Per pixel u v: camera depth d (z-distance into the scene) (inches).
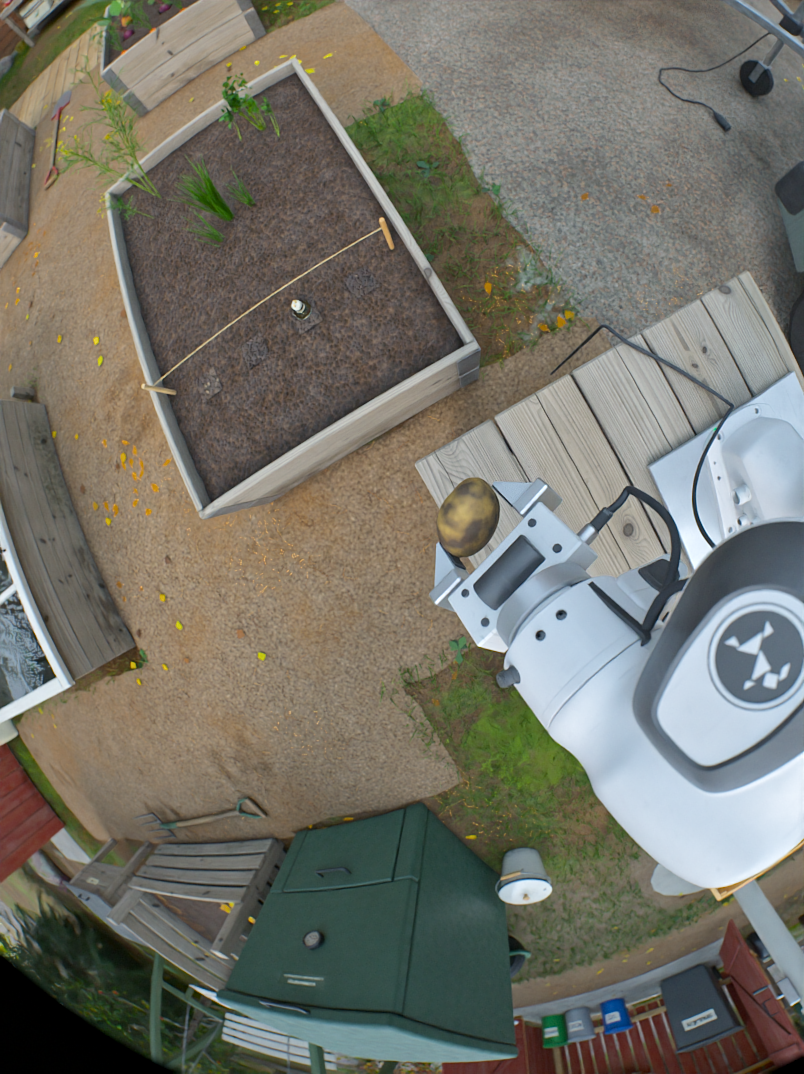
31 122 54.90
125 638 49.24
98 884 28.30
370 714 50.64
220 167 38.62
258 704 50.58
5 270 53.06
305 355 37.88
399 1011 13.22
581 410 21.41
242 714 50.49
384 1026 10.46
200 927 32.98
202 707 50.46
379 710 50.67
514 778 49.16
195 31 43.91
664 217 52.98
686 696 4.75
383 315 38.04
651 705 5.12
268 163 38.58
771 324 21.57
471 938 30.45
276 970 17.90
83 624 42.43
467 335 35.89
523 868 44.51
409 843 41.12
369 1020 11.18
